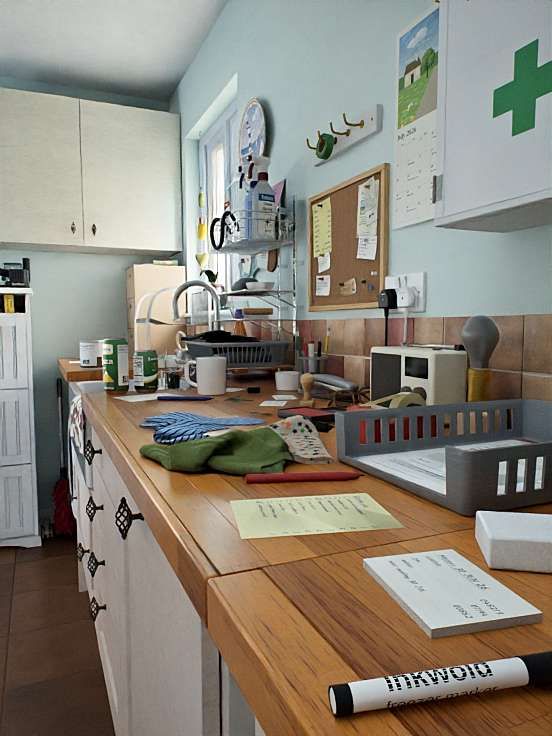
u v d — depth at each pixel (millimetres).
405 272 1242
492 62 794
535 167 733
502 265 985
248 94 2080
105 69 2843
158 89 3081
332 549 455
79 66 2810
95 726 1566
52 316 3093
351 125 1341
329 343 1559
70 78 2946
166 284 2964
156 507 571
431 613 343
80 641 1984
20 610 2202
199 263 2888
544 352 901
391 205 1281
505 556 413
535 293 923
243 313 1700
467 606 351
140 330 2929
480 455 523
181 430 885
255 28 1994
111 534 1170
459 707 268
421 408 803
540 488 561
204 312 2619
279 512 544
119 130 2880
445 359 975
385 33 1280
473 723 258
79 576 2344
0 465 2752
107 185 2877
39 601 2272
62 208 2802
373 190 1326
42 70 2855
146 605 842
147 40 2555
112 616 1209
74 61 2758
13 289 2702
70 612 2183
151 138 2945
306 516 532
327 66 1530
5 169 2692
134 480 699
